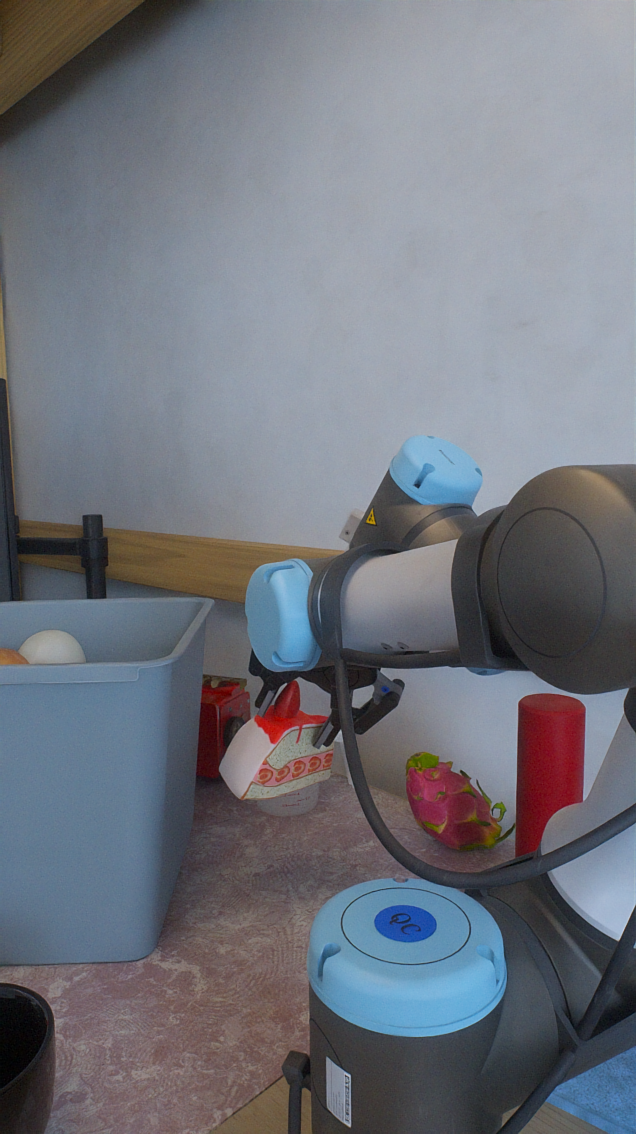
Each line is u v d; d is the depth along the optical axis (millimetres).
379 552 411
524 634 256
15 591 989
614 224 740
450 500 510
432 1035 311
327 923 354
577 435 788
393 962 325
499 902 386
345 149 967
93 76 1354
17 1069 498
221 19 1104
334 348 1014
